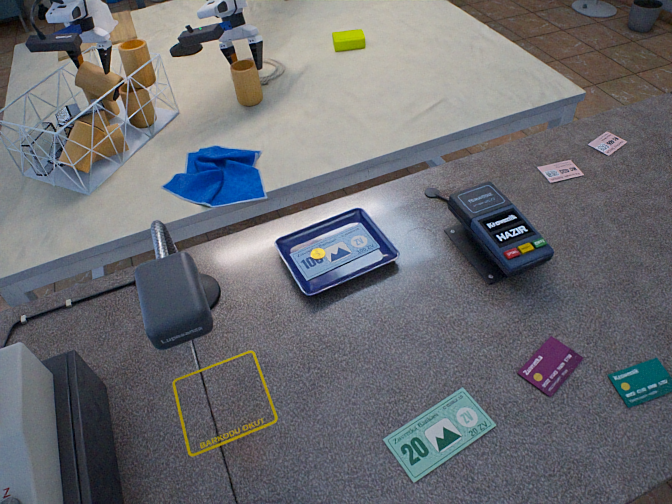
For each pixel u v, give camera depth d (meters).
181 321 0.522
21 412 0.508
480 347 0.733
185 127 1.304
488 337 0.744
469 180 0.982
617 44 3.189
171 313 0.526
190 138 1.269
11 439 0.488
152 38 1.700
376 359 0.733
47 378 0.607
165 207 1.098
